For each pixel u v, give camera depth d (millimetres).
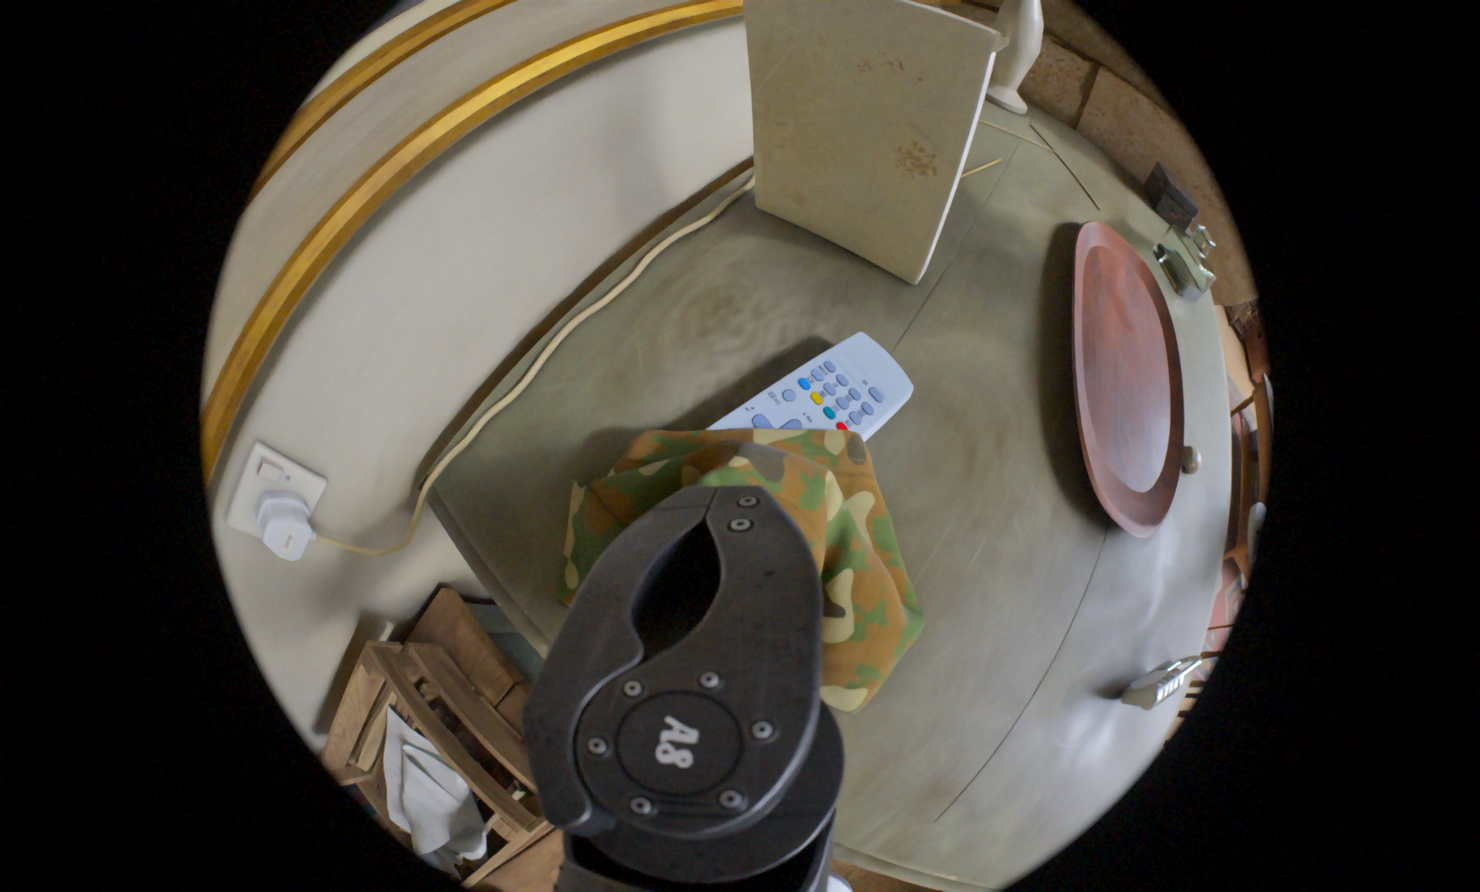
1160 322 265
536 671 452
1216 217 305
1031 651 183
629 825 53
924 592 208
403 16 70
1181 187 312
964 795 147
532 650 499
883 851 136
